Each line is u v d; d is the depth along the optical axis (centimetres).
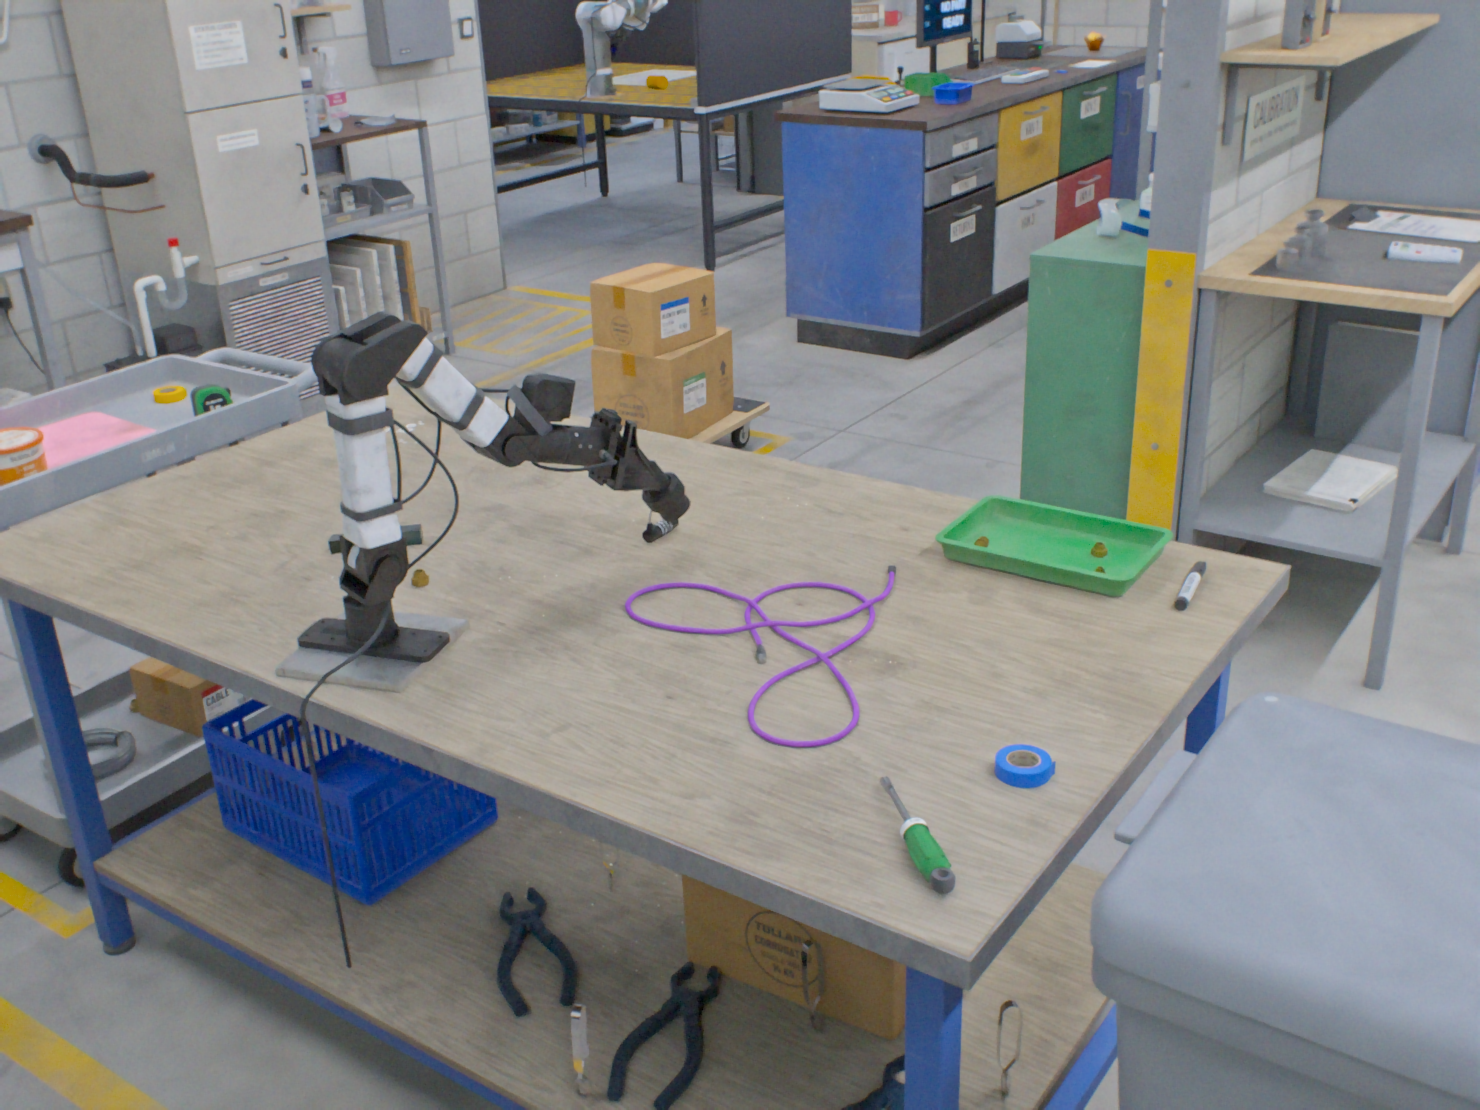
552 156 1031.7
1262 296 368.8
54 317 516.9
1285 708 161.0
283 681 192.3
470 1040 214.7
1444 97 363.7
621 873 249.4
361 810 268.3
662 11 826.2
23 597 224.2
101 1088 237.5
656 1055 210.5
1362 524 339.8
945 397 530.3
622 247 767.3
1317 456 372.5
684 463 258.1
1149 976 132.1
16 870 292.1
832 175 561.6
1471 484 387.4
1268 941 127.3
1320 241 329.8
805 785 165.6
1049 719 176.3
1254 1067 131.6
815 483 247.3
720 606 207.0
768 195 876.4
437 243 583.9
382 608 194.1
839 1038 212.1
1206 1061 134.5
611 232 801.1
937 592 208.3
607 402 460.9
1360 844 137.5
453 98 646.4
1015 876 149.2
